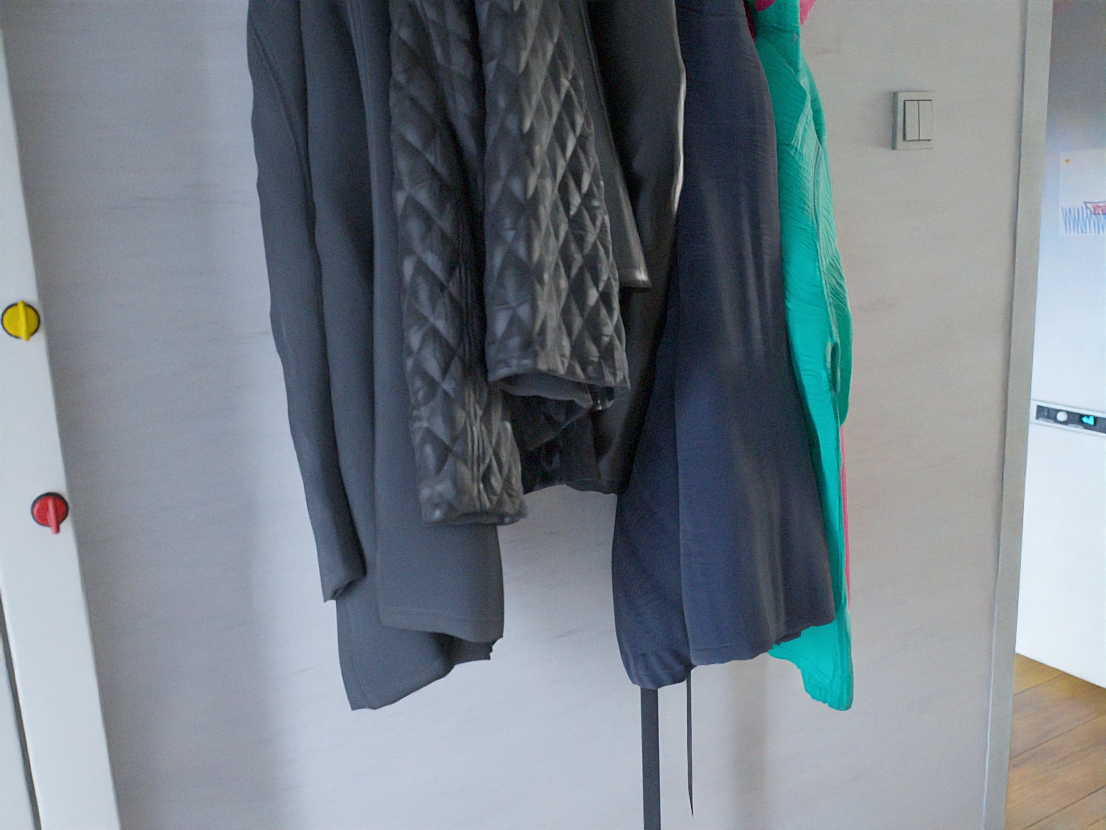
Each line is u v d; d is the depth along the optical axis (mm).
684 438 1171
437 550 1011
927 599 1779
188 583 1148
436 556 1011
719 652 1163
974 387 1746
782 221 1232
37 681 991
